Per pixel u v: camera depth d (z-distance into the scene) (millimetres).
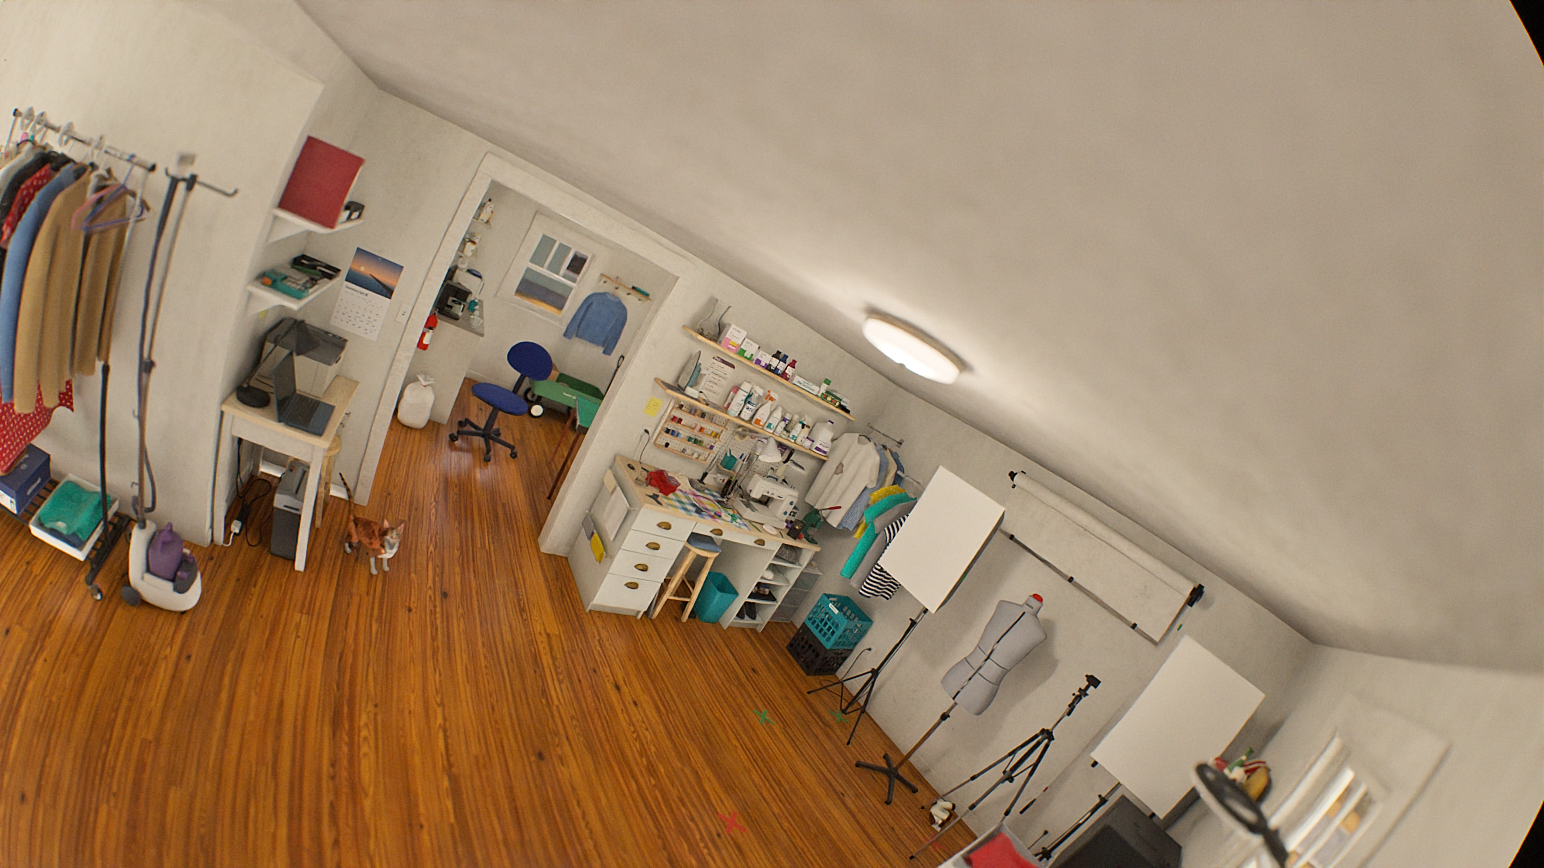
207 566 1398
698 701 2734
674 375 3236
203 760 794
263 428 1531
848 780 2631
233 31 529
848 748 2943
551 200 2407
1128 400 786
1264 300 288
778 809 2187
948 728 2982
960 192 509
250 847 695
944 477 2858
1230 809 607
